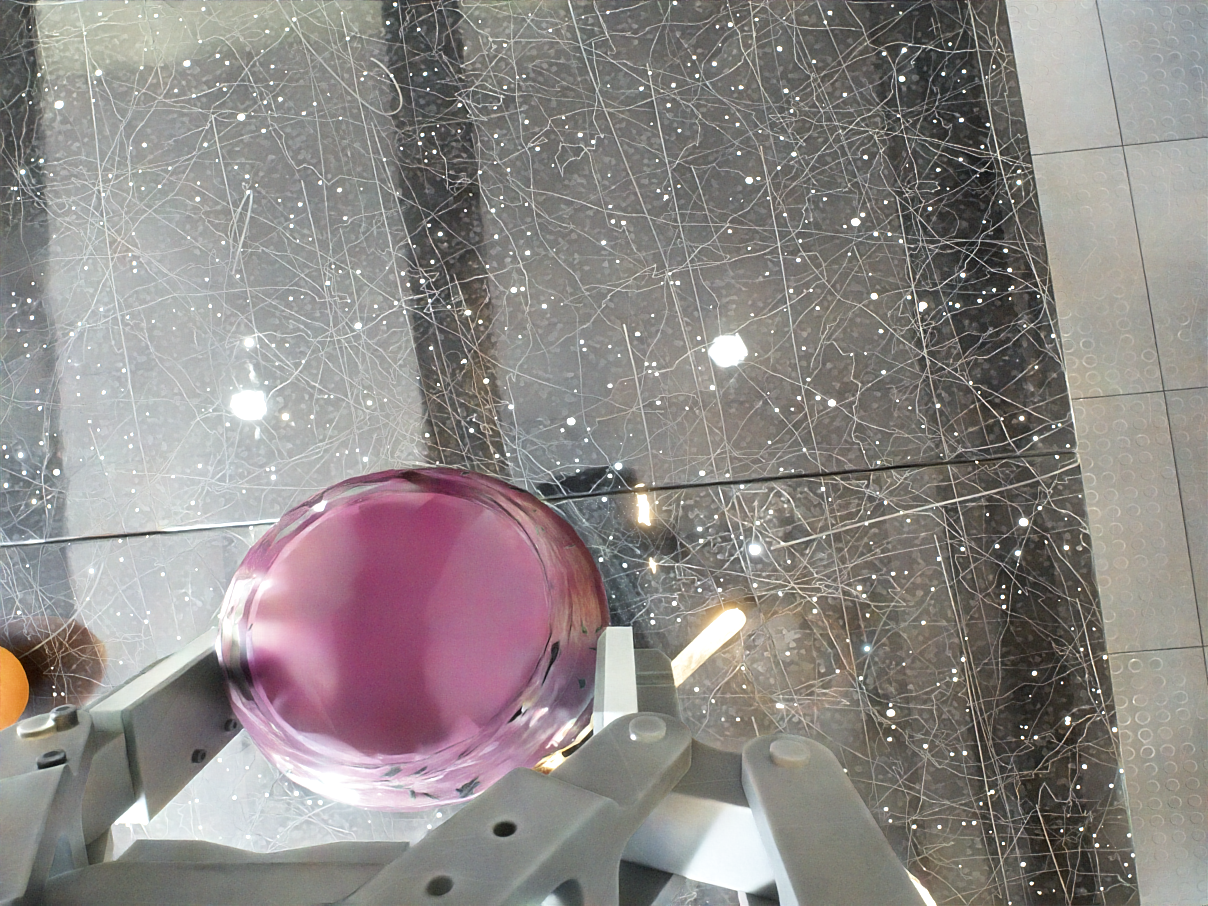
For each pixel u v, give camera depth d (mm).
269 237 307
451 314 300
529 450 295
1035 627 278
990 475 282
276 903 66
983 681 279
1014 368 283
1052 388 282
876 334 288
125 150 313
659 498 290
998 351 284
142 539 305
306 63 309
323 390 302
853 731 281
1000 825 276
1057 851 274
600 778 84
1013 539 280
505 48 303
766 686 284
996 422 283
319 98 308
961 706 279
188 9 314
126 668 303
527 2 303
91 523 306
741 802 86
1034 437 282
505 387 297
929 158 289
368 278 303
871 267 289
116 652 303
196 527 304
